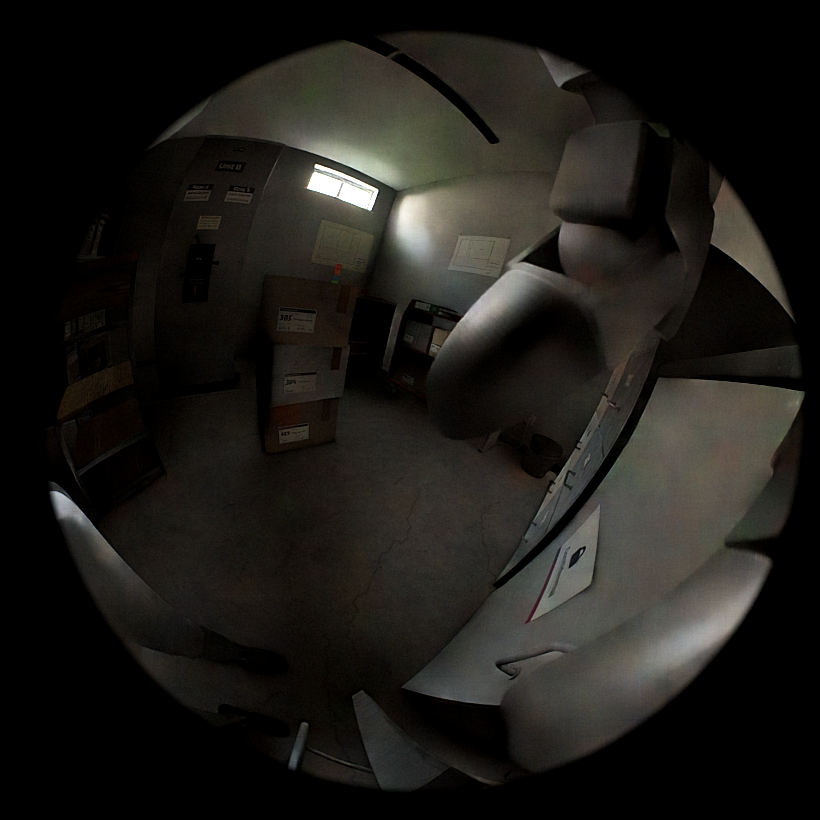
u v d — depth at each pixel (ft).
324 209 6.107
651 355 1.131
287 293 2.415
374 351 8.887
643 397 1.170
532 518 3.662
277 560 1.876
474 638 1.119
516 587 1.441
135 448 1.602
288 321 2.613
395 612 1.795
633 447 0.976
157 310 2.171
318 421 3.780
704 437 0.317
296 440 3.612
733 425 0.183
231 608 1.106
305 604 1.561
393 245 8.194
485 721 0.311
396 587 2.088
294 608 1.469
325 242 7.040
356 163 5.135
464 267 6.251
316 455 3.738
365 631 1.508
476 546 2.898
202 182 1.300
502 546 2.968
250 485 2.620
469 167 4.695
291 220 5.547
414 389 6.694
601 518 0.901
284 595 1.549
